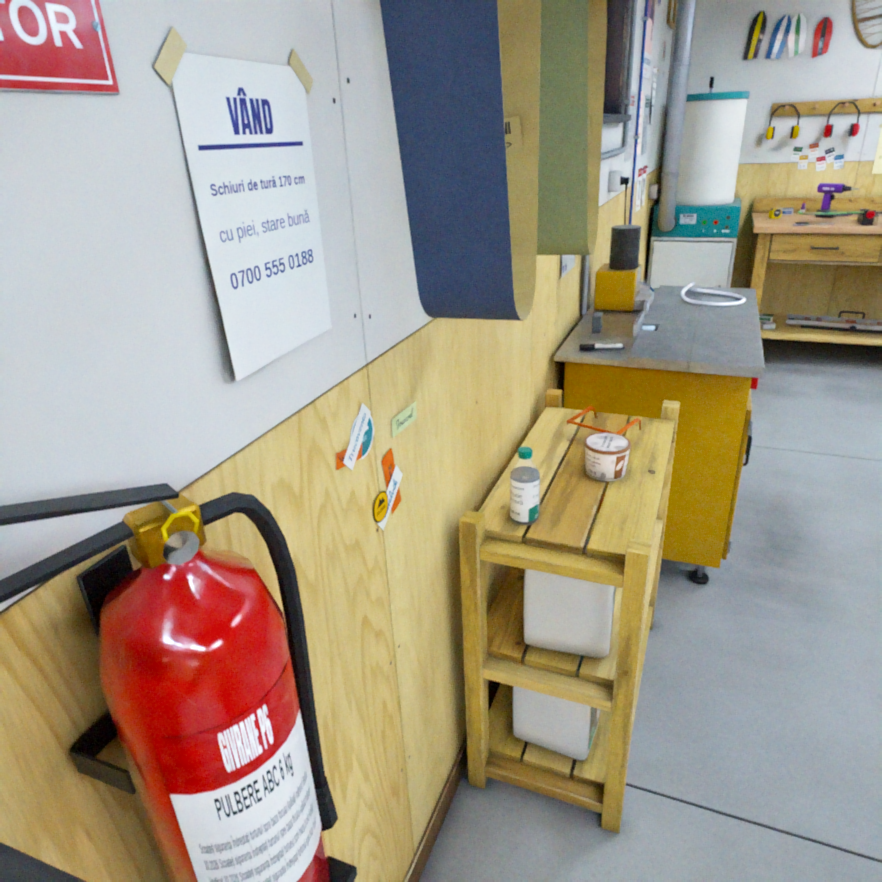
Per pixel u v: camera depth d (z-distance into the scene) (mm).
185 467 641
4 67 434
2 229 449
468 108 830
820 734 1776
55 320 494
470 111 831
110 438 554
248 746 529
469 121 837
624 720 1400
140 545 483
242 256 671
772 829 1555
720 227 4287
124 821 623
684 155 4249
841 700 1876
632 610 1277
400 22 808
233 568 537
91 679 566
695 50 4396
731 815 1585
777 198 4533
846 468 3087
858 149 4287
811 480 3001
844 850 1501
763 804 1603
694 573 2404
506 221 885
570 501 1471
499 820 1595
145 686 484
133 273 555
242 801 544
